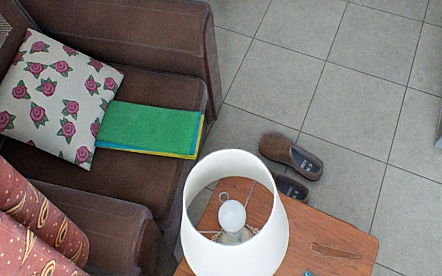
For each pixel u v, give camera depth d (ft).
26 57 4.390
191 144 4.345
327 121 6.124
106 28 4.768
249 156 2.593
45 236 2.475
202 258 2.525
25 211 2.207
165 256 4.320
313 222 3.673
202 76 5.071
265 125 6.184
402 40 6.702
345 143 5.930
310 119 6.165
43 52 4.456
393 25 6.863
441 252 5.120
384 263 5.118
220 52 6.916
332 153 5.875
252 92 6.483
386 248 5.200
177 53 4.787
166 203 4.239
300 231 3.645
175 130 4.437
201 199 5.723
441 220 5.303
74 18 4.812
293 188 5.618
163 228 4.341
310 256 3.537
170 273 4.620
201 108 4.854
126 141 4.429
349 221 5.400
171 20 4.553
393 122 6.021
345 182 5.655
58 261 2.316
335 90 6.365
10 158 4.592
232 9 7.351
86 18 4.775
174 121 4.491
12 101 4.163
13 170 2.112
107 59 5.220
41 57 4.418
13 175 2.090
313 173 5.531
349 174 5.705
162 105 4.746
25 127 4.183
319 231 3.631
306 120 6.163
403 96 6.210
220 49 6.946
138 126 4.502
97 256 3.457
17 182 2.121
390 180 5.613
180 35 4.572
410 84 6.298
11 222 1.885
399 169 5.675
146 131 4.463
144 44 4.791
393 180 5.609
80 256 2.934
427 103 6.119
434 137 5.853
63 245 2.697
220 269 2.515
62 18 4.854
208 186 5.804
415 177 5.602
